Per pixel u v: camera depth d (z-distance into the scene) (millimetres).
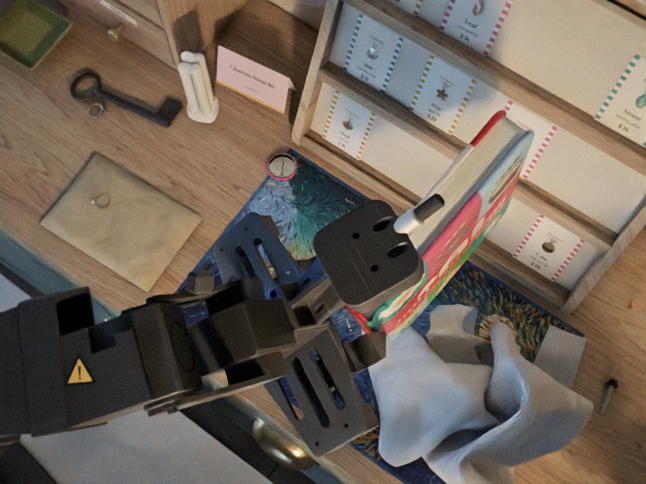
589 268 870
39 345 382
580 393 876
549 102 758
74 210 936
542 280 910
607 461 850
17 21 1041
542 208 829
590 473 845
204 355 420
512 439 755
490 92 801
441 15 777
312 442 465
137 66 1024
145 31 976
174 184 964
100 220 931
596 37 703
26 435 873
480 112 823
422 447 804
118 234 925
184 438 873
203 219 948
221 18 1025
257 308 412
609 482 842
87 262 927
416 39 788
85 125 992
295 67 1025
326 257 412
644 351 893
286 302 431
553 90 759
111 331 381
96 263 927
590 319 906
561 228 856
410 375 795
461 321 851
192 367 394
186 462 864
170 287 917
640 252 936
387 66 851
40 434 376
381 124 910
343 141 959
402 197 947
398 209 954
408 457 810
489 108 813
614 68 711
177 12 924
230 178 967
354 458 849
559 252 878
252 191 961
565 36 719
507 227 900
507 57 765
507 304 911
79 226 929
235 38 1040
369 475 843
